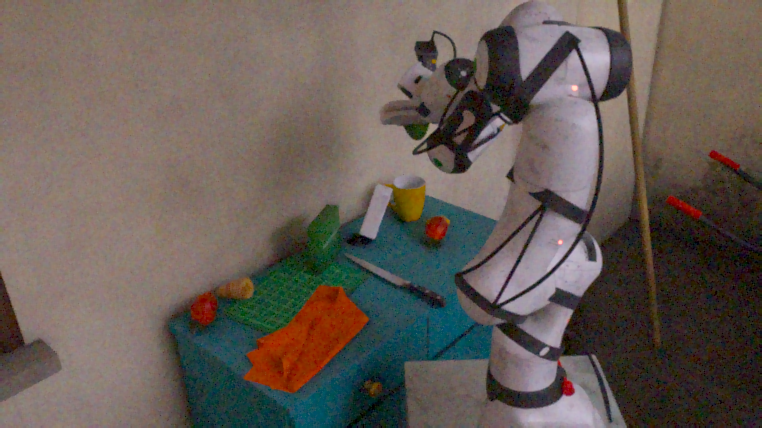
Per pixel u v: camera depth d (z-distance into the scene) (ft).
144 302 5.041
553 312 3.657
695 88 10.320
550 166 3.084
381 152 6.494
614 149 10.479
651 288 8.673
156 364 5.292
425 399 4.416
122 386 5.121
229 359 4.749
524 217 3.276
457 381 4.548
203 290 5.414
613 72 3.134
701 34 9.983
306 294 5.364
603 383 4.448
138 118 4.569
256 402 4.681
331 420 4.739
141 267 4.932
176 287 5.212
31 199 4.209
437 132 4.216
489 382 3.939
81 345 4.765
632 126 8.048
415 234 6.116
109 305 4.833
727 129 10.223
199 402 5.388
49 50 4.026
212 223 5.281
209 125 4.994
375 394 4.852
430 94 4.515
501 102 3.185
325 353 4.710
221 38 4.850
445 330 5.514
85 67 4.210
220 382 4.969
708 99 10.250
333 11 5.535
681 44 10.224
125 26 4.317
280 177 5.652
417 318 5.080
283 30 5.226
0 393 4.170
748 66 9.715
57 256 4.442
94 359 4.875
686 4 9.972
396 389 5.270
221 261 5.460
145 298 5.037
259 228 5.651
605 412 4.259
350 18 5.693
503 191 8.394
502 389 3.839
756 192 10.271
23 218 4.208
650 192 11.428
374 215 5.785
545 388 3.808
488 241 3.496
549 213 3.208
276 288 5.450
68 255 4.496
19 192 4.144
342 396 4.750
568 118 3.002
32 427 4.678
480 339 6.005
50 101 4.117
